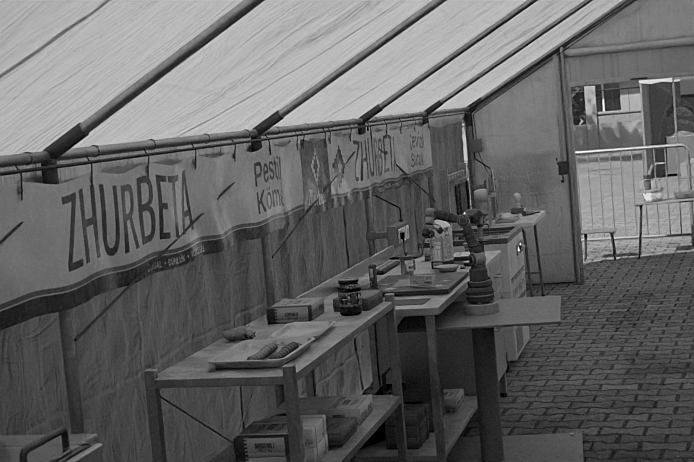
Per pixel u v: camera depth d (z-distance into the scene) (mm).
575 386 7540
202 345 5299
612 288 11150
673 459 5896
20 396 3878
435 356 5541
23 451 2297
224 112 5020
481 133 11694
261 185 5815
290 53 4596
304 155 6535
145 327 4762
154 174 4685
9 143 3684
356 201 7925
